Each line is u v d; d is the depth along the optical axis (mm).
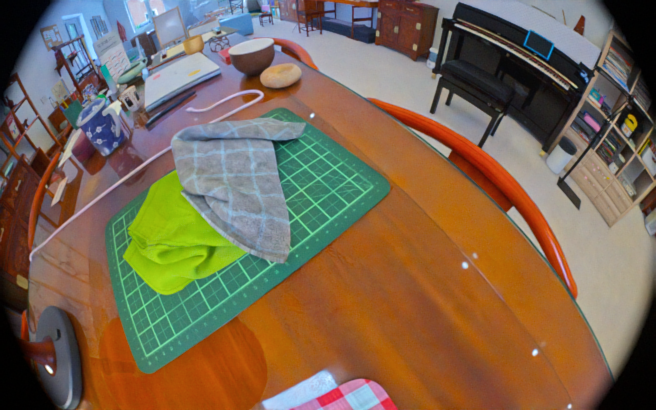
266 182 250
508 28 1182
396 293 195
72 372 91
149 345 152
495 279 191
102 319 164
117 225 234
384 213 244
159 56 779
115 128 326
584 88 827
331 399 137
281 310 190
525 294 175
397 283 200
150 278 192
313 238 221
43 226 241
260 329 179
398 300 191
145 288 187
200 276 190
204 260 202
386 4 2137
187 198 218
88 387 101
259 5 5103
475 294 186
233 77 470
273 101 384
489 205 243
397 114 372
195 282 195
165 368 147
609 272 749
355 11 3014
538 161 1418
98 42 465
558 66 962
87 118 248
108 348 145
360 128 327
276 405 139
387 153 296
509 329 158
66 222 235
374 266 211
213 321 174
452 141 328
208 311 179
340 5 3166
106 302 178
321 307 191
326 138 304
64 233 233
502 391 121
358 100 374
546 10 860
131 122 414
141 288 187
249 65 407
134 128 393
